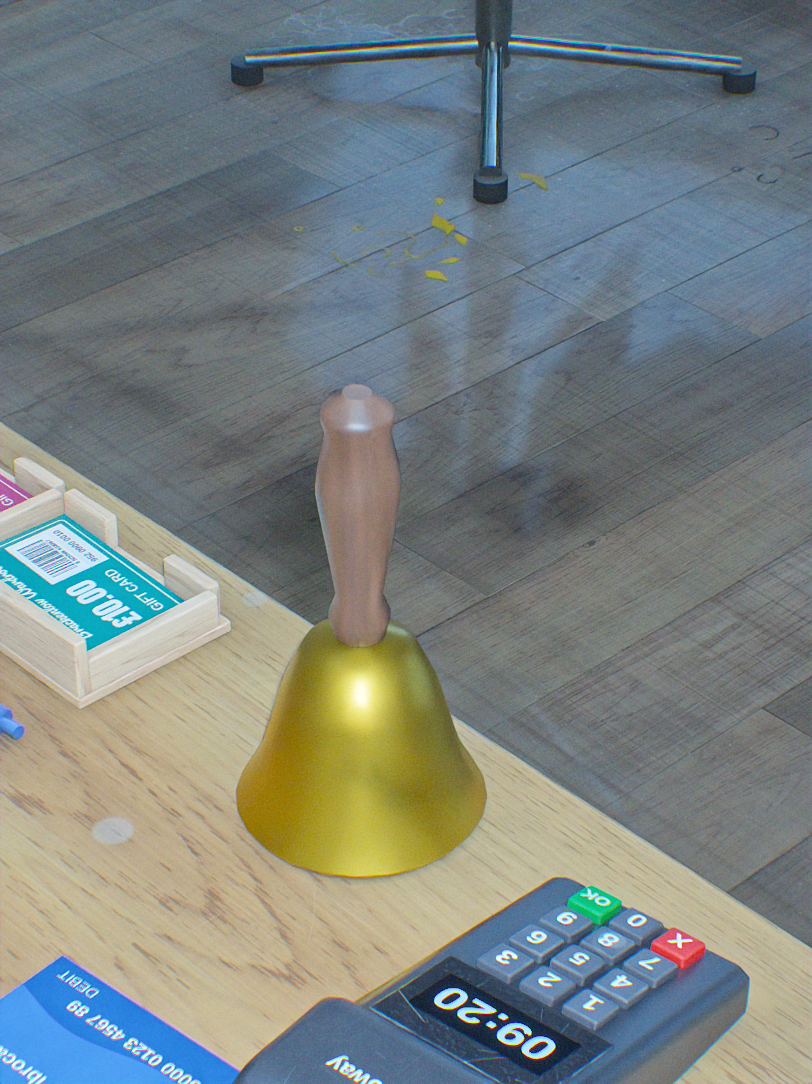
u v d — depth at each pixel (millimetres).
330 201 3437
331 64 3773
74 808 985
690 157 3539
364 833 949
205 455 2950
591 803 2471
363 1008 831
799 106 3665
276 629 1075
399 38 3693
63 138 3581
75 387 3065
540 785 996
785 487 2900
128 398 3046
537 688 2612
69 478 1164
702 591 2743
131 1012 898
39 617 1030
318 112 3648
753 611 2715
